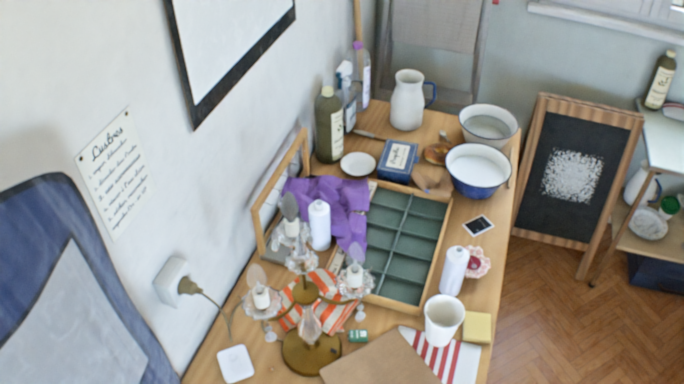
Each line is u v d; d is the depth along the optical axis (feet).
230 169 3.715
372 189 4.876
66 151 2.093
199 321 3.721
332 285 3.943
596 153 6.113
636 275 6.814
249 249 4.391
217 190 3.587
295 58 4.452
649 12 5.619
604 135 5.967
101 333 1.939
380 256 4.348
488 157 5.085
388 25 6.415
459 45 6.157
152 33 2.489
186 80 2.847
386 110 5.976
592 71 6.380
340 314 3.901
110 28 2.182
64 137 2.063
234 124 3.619
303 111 4.960
